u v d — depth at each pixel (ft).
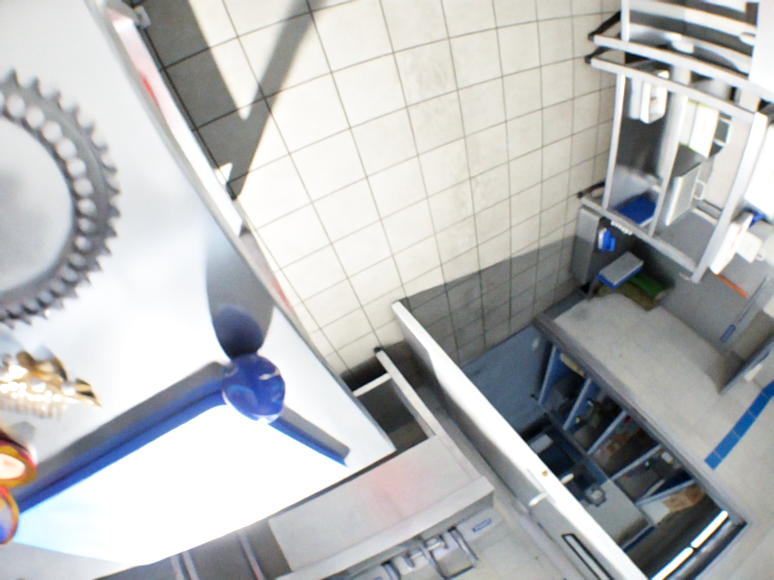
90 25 0.344
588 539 3.294
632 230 5.567
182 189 0.589
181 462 0.985
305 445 1.253
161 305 0.706
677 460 5.909
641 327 7.760
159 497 1.055
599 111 5.217
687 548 9.734
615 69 4.060
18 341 0.561
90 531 1.003
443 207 5.029
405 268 5.442
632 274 7.549
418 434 7.309
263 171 3.553
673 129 5.393
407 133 4.038
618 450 10.700
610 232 6.953
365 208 4.449
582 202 6.292
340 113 3.530
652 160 5.681
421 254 5.414
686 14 3.742
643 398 6.695
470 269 6.194
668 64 4.276
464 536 5.733
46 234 0.494
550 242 6.878
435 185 4.719
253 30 2.610
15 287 0.505
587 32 4.085
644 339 7.548
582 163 5.845
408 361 7.112
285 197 3.860
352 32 3.007
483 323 7.558
